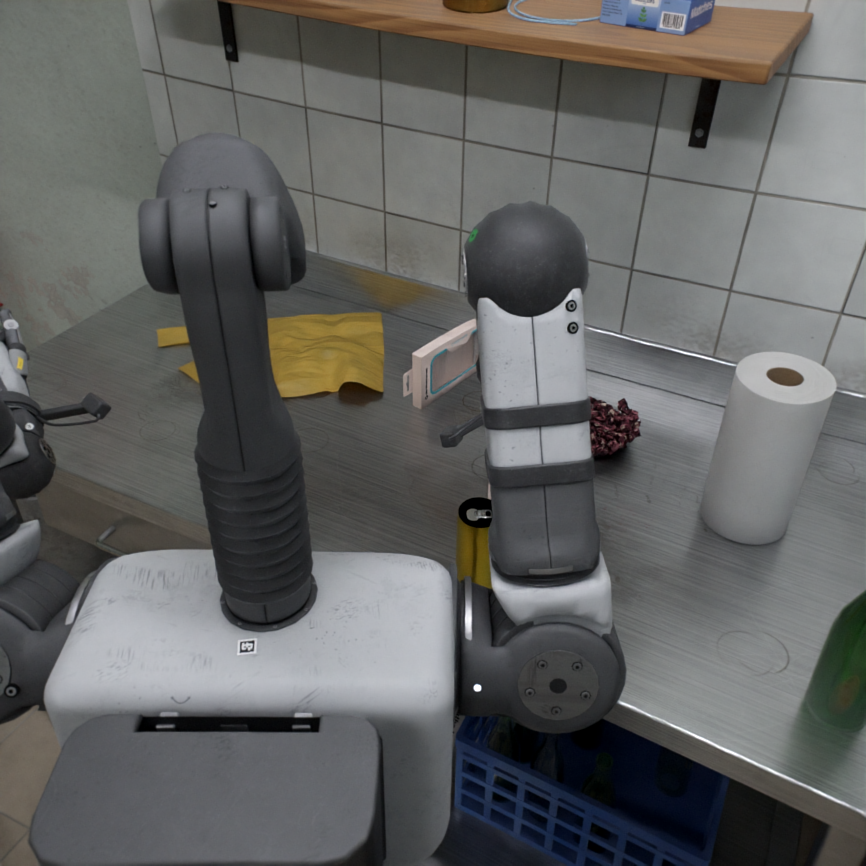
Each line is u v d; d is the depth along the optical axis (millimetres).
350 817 503
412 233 1582
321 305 1704
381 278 1646
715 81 1217
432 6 1185
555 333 615
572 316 614
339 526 1225
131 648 620
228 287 474
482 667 662
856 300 1289
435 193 1516
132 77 1708
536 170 1407
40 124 1893
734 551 1196
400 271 1640
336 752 533
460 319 1610
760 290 1342
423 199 1533
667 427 1409
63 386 1482
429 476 1310
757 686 1031
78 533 1422
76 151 1886
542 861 1548
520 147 1399
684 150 1286
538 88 1338
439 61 1390
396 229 1594
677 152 1292
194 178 512
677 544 1205
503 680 665
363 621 638
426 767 632
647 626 1094
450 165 1474
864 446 1376
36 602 692
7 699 679
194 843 493
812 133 1203
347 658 613
